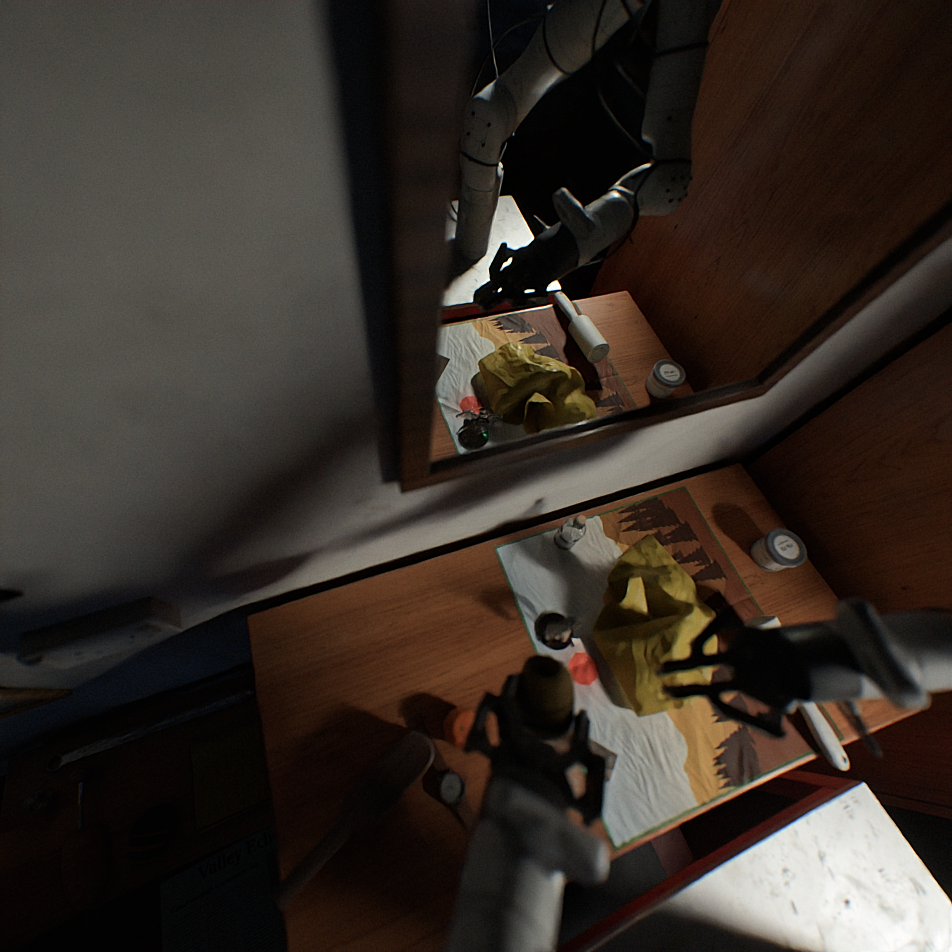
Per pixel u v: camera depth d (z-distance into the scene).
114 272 0.238
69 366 0.276
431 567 0.792
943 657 0.436
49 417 0.303
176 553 0.520
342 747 0.658
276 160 0.219
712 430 0.786
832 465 0.846
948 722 0.794
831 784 0.734
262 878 1.308
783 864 0.652
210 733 1.056
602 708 0.712
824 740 0.700
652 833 0.646
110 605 0.579
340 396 0.382
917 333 0.711
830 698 0.453
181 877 1.297
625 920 0.615
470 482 0.628
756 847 0.657
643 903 0.635
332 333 0.321
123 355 0.281
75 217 0.213
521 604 0.776
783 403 0.789
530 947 0.305
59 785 0.996
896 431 0.743
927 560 0.752
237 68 0.188
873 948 0.625
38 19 0.165
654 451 0.778
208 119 0.198
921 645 0.442
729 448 0.920
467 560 0.804
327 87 0.202
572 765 0.455
